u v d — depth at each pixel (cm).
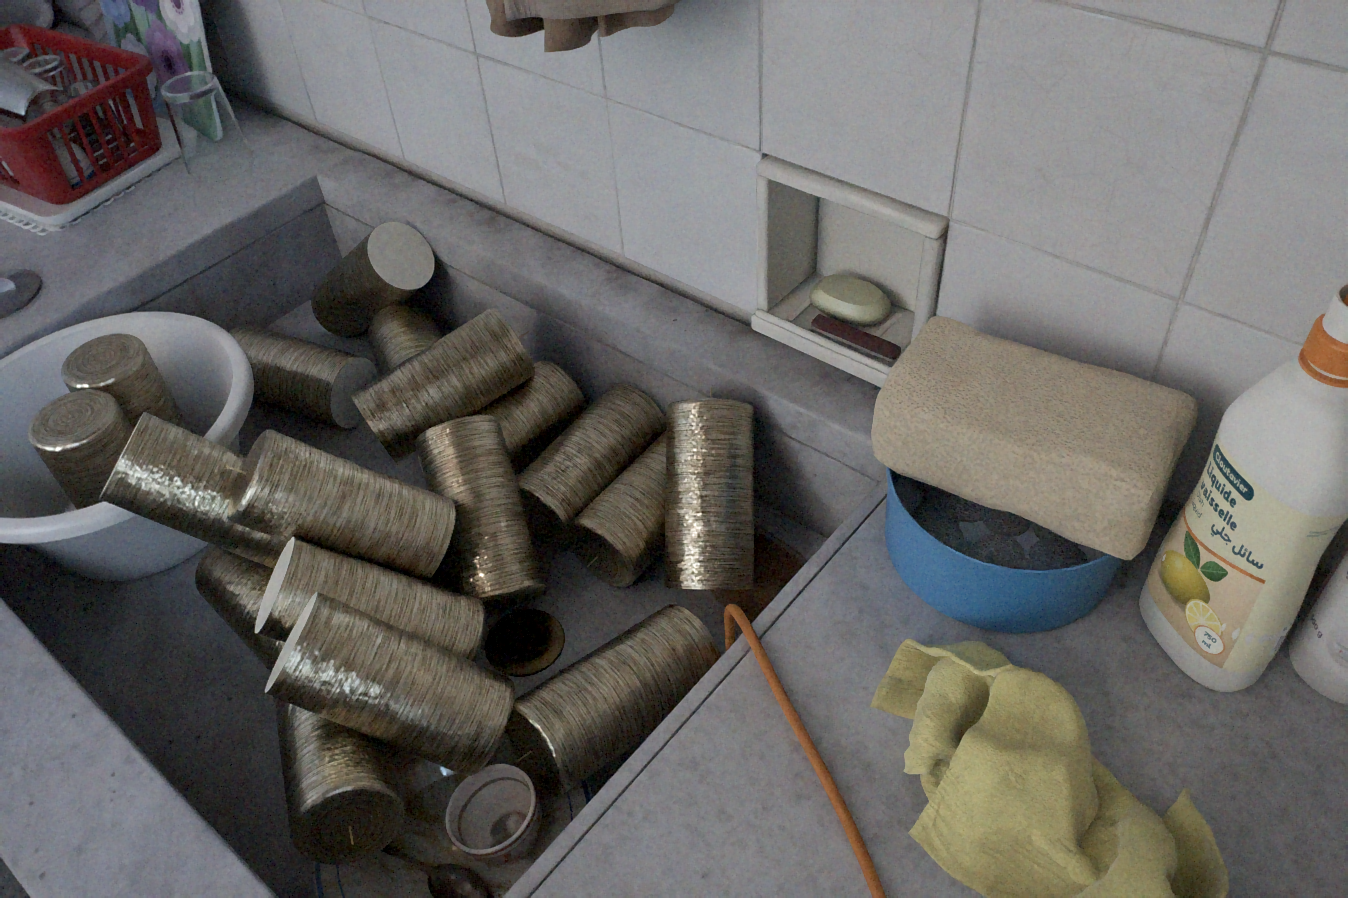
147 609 87.5
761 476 89.3
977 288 70.3
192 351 95.0
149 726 79.5
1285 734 59.4
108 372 86.2
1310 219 53.6
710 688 64.2
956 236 68.9
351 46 102.5
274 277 112.0
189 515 74.8
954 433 60.5
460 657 69.9
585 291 92.5
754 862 56.2
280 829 73.0
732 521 79.5
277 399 100.0
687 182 82.7
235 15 113.7
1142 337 64.2
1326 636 58.6
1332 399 48.1
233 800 74.8
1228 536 55.5
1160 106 55.3
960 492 63.5
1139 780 58.0
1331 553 64.4
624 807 58.9
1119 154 58.3
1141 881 49.5
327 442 100.4
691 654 73.5
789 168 74.5
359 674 64.7
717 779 59.7
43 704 66.2
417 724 66.1
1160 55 53.7
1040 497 60.0
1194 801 57.0
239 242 106.9
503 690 69.2
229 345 91.0
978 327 72.2
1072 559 65.1
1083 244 63.2
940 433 61.0
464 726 66.9
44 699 66.4
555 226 98.1
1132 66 55.0
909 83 64.4
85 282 99.1
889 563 69.8
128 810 60.7
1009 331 70.6
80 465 81.8
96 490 83.9
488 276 99.3
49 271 100.9
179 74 115.6
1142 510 56.8
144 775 62.2
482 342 88.9
